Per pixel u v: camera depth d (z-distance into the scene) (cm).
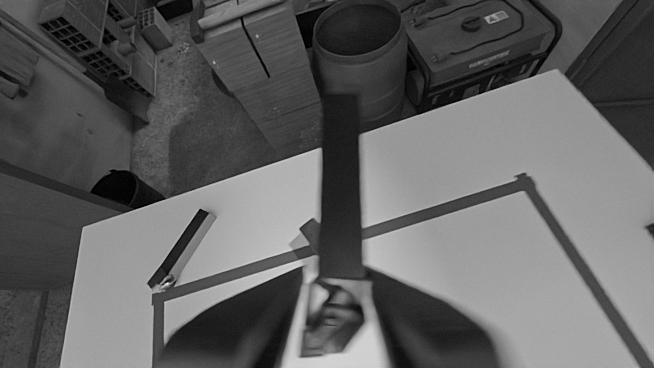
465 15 118.1
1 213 83.8
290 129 121.2
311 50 188.5
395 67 99.9
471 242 39.9
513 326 34.9
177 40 220.8
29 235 97.8
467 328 6.8
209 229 48.2
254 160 157.7
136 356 41.3
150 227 50.5
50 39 147.8
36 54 127.8
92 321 44.9
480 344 6.3
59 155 131.0
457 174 44.6
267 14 75.8
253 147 161.8
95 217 101.3
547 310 35.0
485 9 117.6
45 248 108.3
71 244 111.9
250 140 164.4
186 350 6.2
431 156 46.8
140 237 50.0
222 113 177.9
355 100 16.7
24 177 76.1
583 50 107.4
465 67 110.8
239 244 46.1
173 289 44.7
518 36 108.3
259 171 51.6
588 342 33.0
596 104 111.0
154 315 43.5
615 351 32.2
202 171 160.9
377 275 11.7
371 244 42.3
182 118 182.3
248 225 47.3
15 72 115.5
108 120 168.5
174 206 51.6
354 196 14.2
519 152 44.4
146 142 178.8
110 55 164.5
